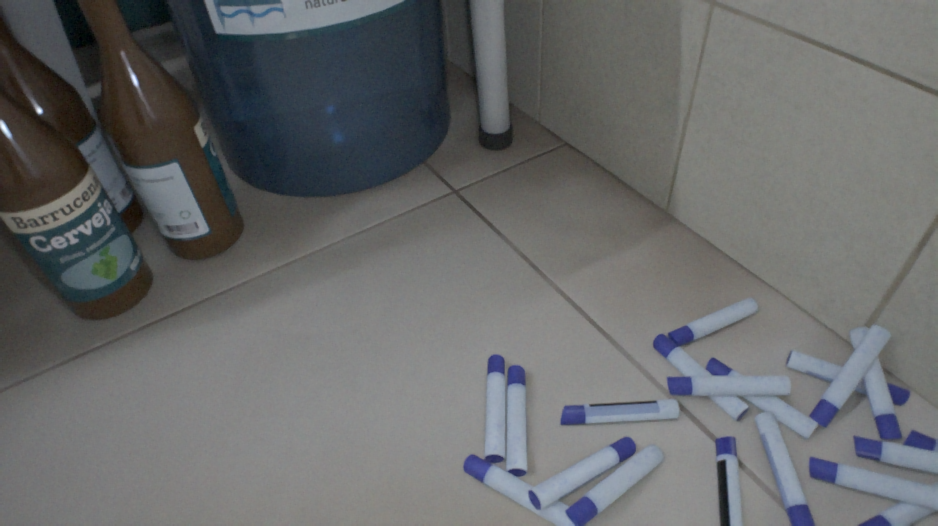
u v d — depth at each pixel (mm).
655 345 443
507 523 363
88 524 372
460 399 428
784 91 402
